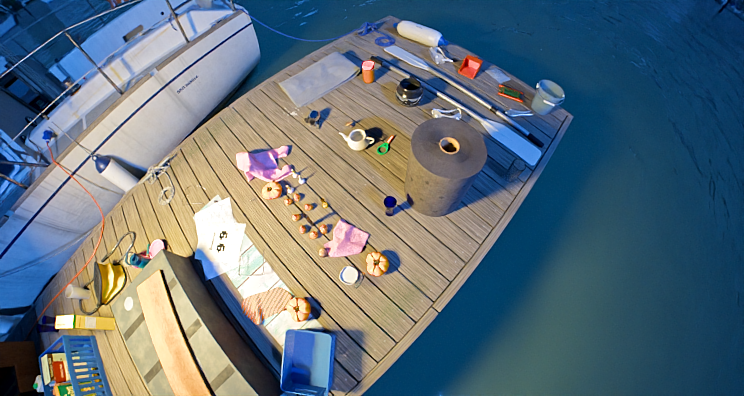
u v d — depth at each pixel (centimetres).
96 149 117.5
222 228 121.8
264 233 121.7
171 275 89.4
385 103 161.3
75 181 111.1
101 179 130.8
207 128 155.8
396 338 102.1
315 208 128.2
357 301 108.9
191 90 169.1
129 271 108.1
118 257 111.1
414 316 106.4
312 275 113.5
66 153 98.3
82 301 96.2
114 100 121.0
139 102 132.7
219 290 108.1
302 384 91.1
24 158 85.8
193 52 150.8
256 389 74.2
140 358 72.0
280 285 110.7
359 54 186.0
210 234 120.1
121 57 119.0
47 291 94.8
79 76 166.4
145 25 198.0
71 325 67.9
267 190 123.8
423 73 175.6
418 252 119.0
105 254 111.2
